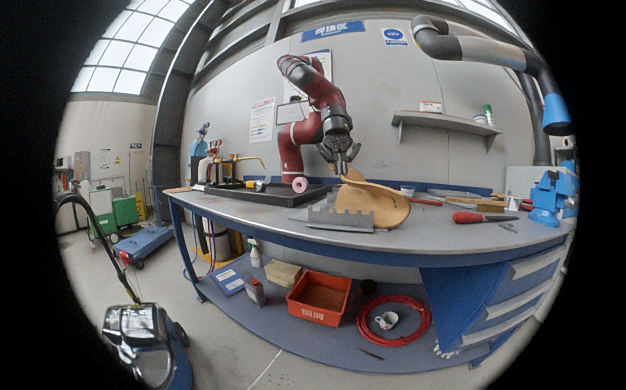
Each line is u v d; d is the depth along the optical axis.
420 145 0.756
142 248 0.775
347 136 0.391
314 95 0.409
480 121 0.471
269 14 1.252
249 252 1.255
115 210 0.767
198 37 1.486
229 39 1.647
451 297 0.280
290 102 0.855
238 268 0.981
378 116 0.832
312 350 0.396
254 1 1.340
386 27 0.650
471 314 0.147
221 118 1.395
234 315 0.538
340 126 0.372
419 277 0.813
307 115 0.834
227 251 1.307
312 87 0.378
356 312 0.628
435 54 0.375
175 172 2.097
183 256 0.642
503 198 0.321
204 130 1.207
